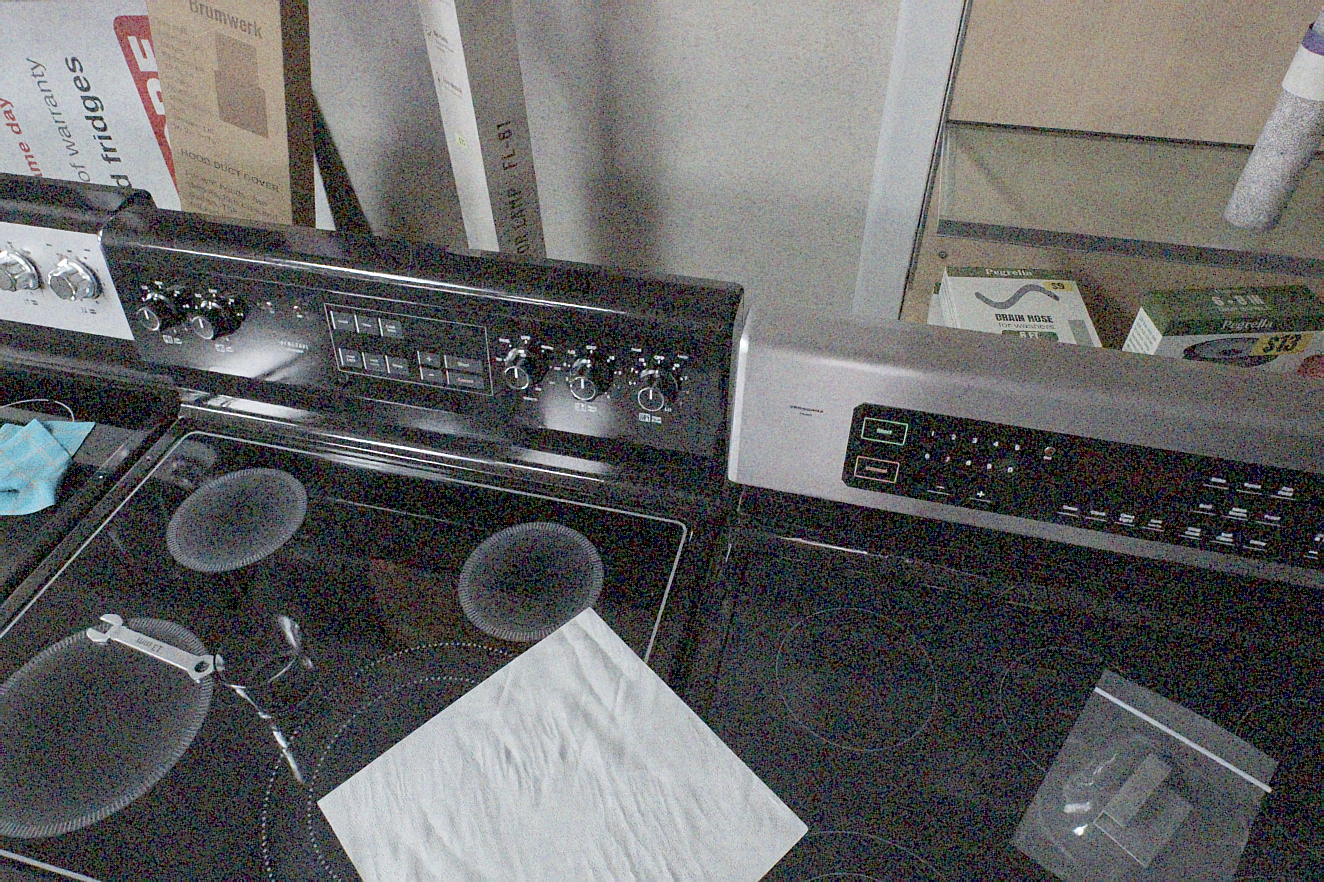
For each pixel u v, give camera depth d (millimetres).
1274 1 1137
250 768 823
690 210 1696
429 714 858
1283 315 1186
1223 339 1212
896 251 1586
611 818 779
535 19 1512
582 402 954
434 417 1074
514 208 1447
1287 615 872
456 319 935
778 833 767
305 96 1368
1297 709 838
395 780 810
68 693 885
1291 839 753
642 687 870
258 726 854
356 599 958
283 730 850
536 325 913
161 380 1227
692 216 1704
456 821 782
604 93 1574
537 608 944
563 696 867
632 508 1041
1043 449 794
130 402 1204
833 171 1566
